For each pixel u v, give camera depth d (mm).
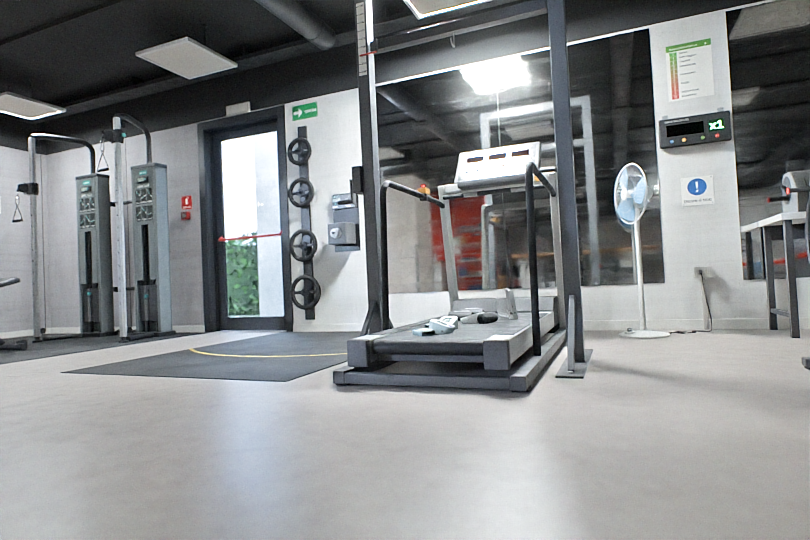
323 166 4996
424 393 2058
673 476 1120
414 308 4612
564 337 3357
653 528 900
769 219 3320
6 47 4636
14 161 6282
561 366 2445
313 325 5013
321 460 1330
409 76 4649
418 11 3909
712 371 2219
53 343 5053
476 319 2860
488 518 966
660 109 3849
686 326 3761
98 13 4150
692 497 1014
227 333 5305
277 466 1301
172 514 1049
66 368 3273
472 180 3599
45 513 1084
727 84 3681
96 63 5129
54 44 4704
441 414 1726
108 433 1687
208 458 1388
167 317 5329
